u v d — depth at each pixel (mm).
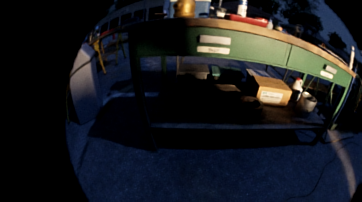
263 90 1017
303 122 994
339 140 1214
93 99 922
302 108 1019
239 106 971
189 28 464
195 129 816
